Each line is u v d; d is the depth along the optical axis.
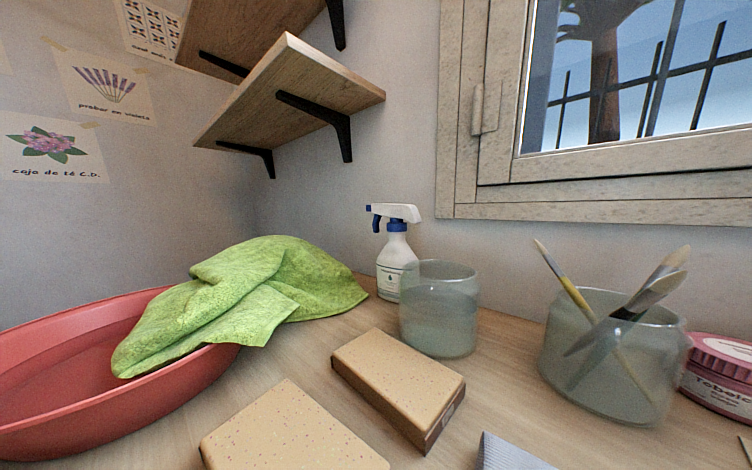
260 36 0.527
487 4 0.267
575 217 0.252
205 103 0.788
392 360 0.201
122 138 0.653
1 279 0.536
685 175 0.197
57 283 0.598
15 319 0.557
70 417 0.126
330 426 0.143
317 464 0.122
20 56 0.520
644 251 0.230
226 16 0.470
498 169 0.287
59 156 0.575
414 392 0.167
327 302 0.338
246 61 0.617
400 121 0.391
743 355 0.162
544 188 0.266
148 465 0.141
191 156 0.777
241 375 0.214
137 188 0.688
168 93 0.714
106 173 0.637
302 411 0.154
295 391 0.170
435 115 0.347
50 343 0.215
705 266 0.206
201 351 0.164
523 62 0.255
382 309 0.340
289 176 0.690
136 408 0.150
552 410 0.171
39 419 0.114
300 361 0.232
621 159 0.215
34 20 0.527
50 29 0.544
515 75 0.257
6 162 0.522
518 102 0.265
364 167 0.470
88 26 0.585
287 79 0.327
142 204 0.700
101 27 0.601
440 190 0.354
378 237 0.483
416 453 0.144
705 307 0.211
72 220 0.603
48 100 0.554
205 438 0.137
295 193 0.686
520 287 0.315
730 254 0.196
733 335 0.204
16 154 0.530
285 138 0.613
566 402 0.177
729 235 0.195
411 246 0.429
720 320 0.207
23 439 0.122
